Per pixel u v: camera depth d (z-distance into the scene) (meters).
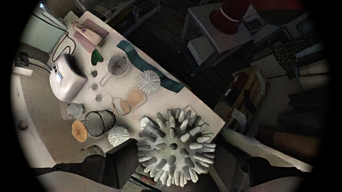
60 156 0.155
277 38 0.709
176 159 0.061
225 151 0.058
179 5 1.200
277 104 0.695
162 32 1.148
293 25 0.520
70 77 0.259
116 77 0.341
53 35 0.319
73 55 0.336
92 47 0.341
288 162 0.134
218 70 1.148
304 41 0.295
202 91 1.118
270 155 0.223
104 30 0.349
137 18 1.055
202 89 1.119
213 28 0.458
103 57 0.343
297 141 0.155
